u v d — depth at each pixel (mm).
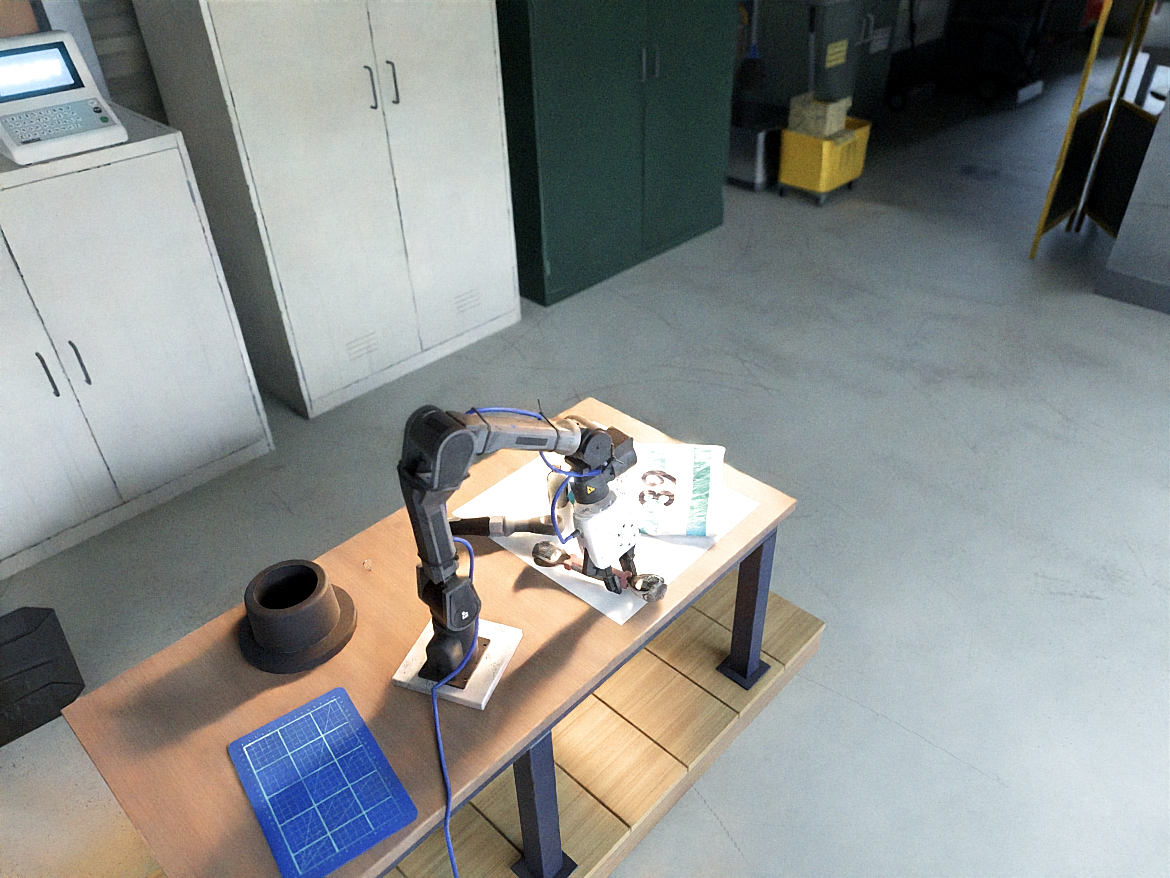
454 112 2944
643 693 1901
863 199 4607
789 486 2645
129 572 2417
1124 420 2879
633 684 1922
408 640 1401
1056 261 3907
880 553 2393
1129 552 2368
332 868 1093
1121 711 1953
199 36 2332
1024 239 4117
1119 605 2212
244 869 1098
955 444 2796
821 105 4255
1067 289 3676
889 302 3625
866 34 4939
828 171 4404
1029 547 2396
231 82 2383
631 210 3812
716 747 1844
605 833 1640
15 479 2323
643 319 3563
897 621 2190
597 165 3545
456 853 1616
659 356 3312
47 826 1799
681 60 3654
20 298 2157
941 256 3986
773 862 1693
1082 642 2117
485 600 1469
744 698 1883
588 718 1852
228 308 2563
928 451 2770
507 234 3342
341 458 2830
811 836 1734
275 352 2972
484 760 1216
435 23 2758
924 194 4642
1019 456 2735
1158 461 2694
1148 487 2592
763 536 1610
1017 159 5065
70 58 2158
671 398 3068
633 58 3448
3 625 2260
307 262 2772
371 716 1282
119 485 2540
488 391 3141
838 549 2411
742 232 4285
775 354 3299
